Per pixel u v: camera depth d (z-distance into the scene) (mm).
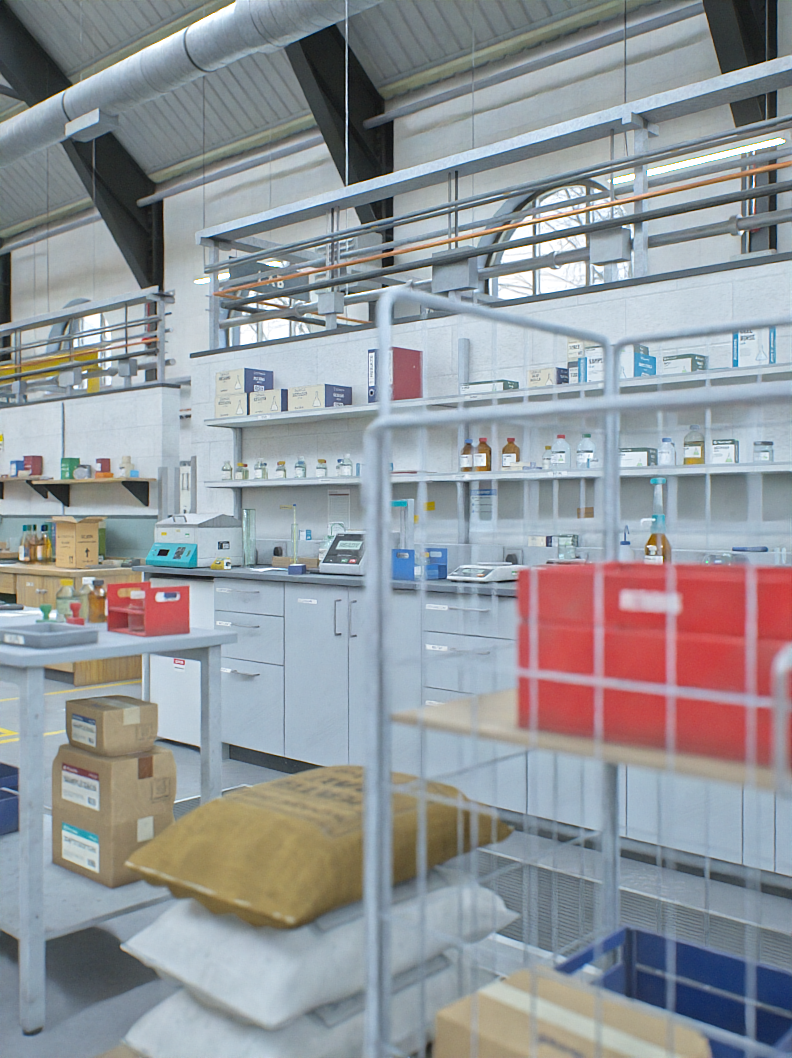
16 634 2466
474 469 1414
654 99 4122
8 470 9091
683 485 4033
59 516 7712
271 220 5707
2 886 2696
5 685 7165
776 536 3789
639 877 3392
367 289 10324
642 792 3437
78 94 10167
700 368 3846
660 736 1313
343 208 5482
